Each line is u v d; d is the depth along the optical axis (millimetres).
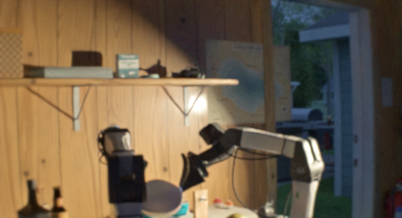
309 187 1420
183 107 2298
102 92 2058
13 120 1831
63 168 1954
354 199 3311
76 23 1984
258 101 2570
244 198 2518
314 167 1424
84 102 1923
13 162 1829
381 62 3248
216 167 2411
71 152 1975
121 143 1303
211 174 2394
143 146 2174
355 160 3301
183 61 2297
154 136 2207
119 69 1976
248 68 2530
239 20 2497
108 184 1180
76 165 1988
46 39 1908
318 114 11861
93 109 2034
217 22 2414
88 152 2020
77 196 1988
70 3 1966
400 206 3144
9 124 1821
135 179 1198
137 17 2153
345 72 6602
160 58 2224
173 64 2265
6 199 1809
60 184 1945
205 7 2371
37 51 1887
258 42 2573
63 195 1952
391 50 3328
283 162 8199
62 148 1952
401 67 3406
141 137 2168
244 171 2517
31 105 1875
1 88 1801
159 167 2222
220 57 2423
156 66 2212
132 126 2142
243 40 2512
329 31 6361
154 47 2206
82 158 2004
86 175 2014
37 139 1889
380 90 3236
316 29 6534
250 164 2541
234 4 2478
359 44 3228
